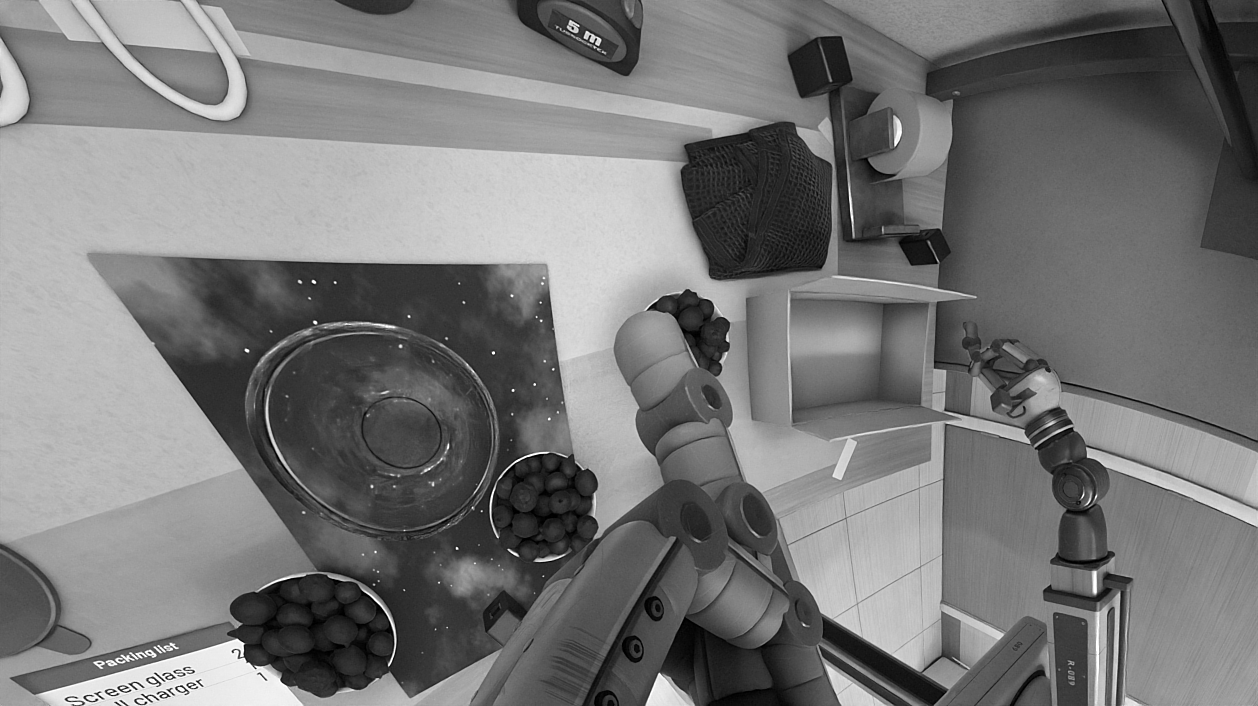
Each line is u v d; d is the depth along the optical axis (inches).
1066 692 27.84
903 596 82.35
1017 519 71.38
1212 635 64.45
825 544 60.11
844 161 10.23
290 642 3.52
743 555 2.93
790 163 8.54
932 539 81.02
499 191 3.90
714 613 2.82
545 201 4.85
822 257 12.57
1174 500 55.52
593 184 5.46
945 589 91.22
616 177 5.77
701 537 2.43
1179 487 53.48
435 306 4.27
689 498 2.36
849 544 64.29
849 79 7.17
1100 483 20.13
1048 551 72.02
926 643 97.30
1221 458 48.57
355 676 5.25
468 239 4.04
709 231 8.74
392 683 6.99
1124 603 23.55
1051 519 67.96
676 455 3.04
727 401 3.42
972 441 66.30
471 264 4.40
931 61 9.14
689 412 2.95
